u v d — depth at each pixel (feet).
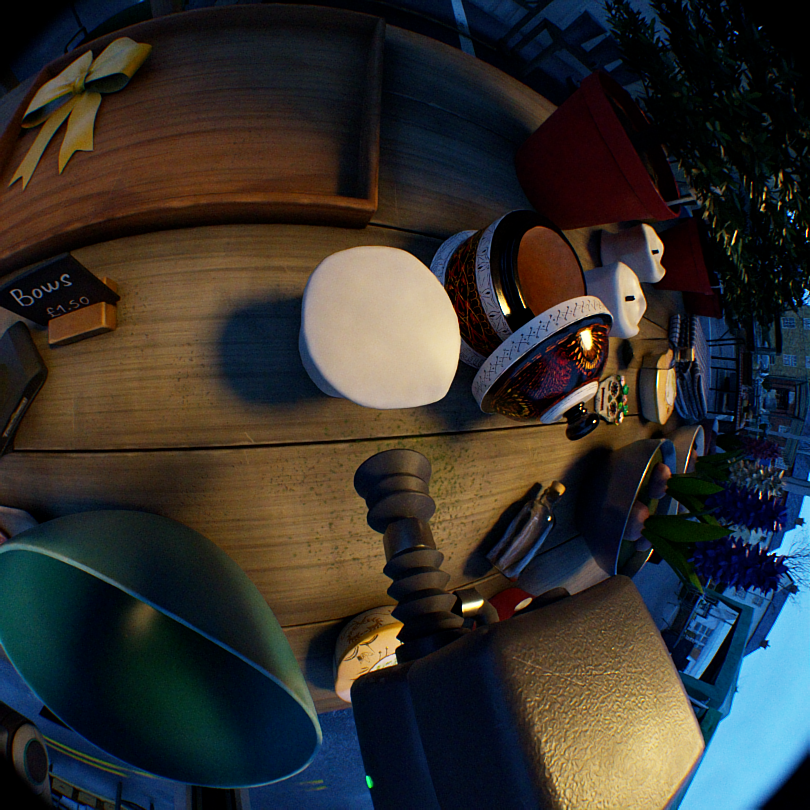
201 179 0.426
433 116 0.628
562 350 0.483
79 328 0.336
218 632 0.216
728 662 5.503
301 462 0.616
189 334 0.492
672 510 1.072
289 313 0.572
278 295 0.557
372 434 0.673
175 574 0.239
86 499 0.405
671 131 0.338
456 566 0.820
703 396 1.197
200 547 0.346
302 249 0.562
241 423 0.557
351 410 0.648
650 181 0.415
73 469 0.387
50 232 0.229
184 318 0.483
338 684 0.587
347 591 0.691
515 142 0.754
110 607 0.360
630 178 0.449
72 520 0.197
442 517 0.776
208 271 0.490
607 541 0.795
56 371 0.350
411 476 0.265
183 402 0.502
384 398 0.421
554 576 1.055
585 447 1.012
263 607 0.359
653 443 0.814
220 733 0.321
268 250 0.534
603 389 0.998
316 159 0.520
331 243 0.585
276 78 0.425
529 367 0.512
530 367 0.511
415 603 0.182
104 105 0.219
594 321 0.477
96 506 0.418
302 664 0.659
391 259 0.397
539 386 0.523
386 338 0.406
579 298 0.473
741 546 0.424
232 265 0.509
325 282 0.367
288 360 0.583
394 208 0.628
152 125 0.327
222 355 0.527
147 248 0.420
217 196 0.394
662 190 0.574
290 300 0.569
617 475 0.836
